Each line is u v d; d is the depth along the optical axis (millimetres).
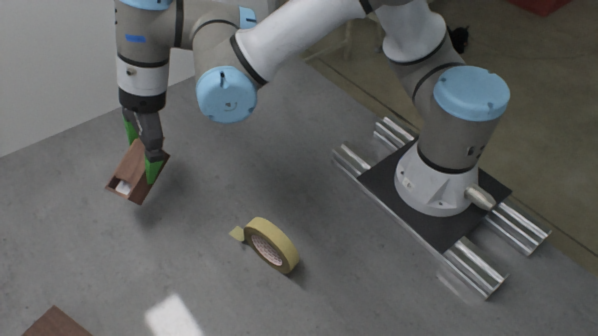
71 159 751
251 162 749
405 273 607
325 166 744
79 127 807
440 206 605
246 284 594
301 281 597
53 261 617
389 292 587
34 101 730
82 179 721
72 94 766
